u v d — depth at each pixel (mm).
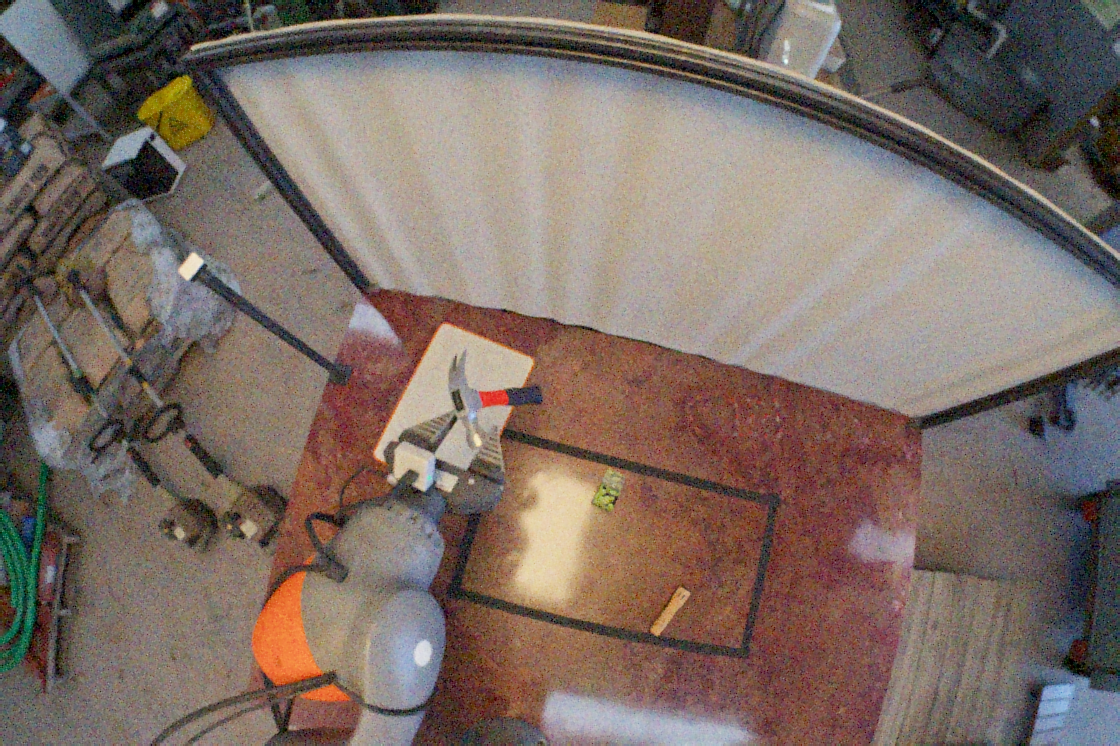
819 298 735
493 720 896
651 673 934
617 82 442
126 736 1423
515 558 1013
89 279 1466
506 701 922
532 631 967
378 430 1097
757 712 894
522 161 615
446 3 2791
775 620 956
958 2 2236
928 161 352
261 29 2276
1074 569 1551
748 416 1092
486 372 1128
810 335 862
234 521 1507
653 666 938
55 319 1556
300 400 1906
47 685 1341
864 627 936
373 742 262
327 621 284
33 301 1359
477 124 558
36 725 1358
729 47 1295
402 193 757
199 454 1553
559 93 478
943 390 884
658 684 926
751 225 616
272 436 1863
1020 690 1401
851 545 996
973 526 1676
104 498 1778
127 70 2139
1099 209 2353
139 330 1613
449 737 896
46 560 1475
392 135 602
